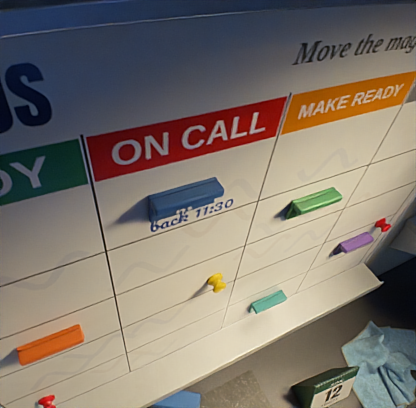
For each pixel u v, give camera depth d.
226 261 0.550
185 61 0.271
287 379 0.942
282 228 0.560
